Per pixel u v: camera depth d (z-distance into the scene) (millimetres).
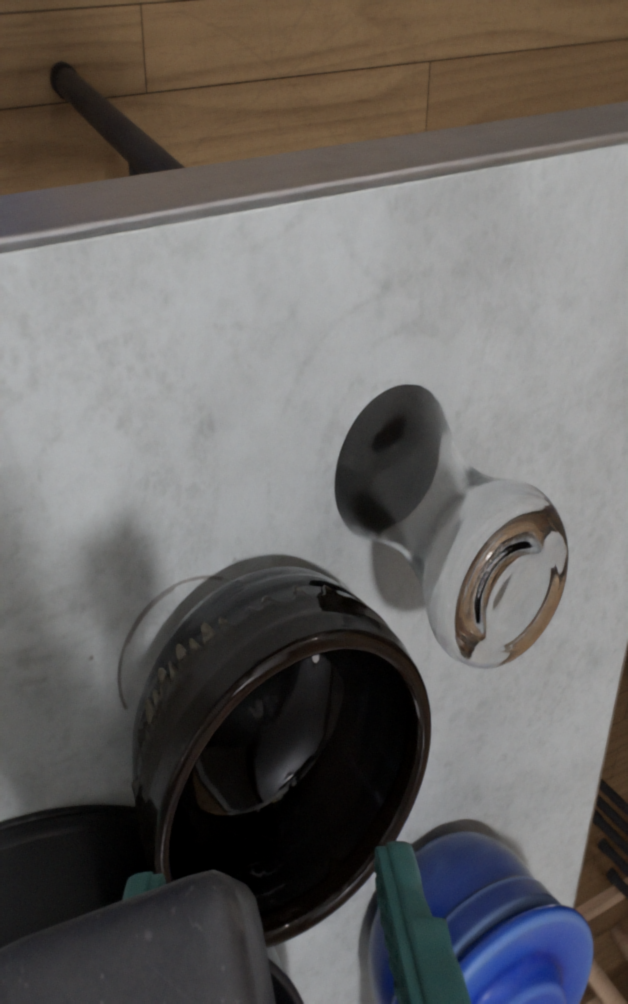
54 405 290
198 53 996
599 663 504
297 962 479
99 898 329
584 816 565
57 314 279
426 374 360
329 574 378
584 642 489
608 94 1292
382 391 353
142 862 353
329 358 334
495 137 354
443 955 205
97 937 73
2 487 293
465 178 332
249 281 306
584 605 475
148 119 998
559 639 476
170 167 621
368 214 318
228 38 1005
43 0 903
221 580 352
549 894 452
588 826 573
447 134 358
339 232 315
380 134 1143
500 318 367
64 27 922
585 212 366
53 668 330
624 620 499
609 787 1922
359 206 315
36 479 297
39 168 964
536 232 358
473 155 333
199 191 298
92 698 344
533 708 490
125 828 363
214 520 339
